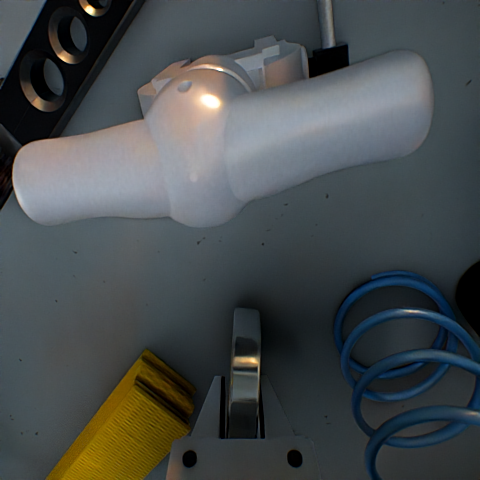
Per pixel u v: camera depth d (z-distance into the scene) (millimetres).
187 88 97
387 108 91
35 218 117
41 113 205
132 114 218
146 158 96
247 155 92
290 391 283
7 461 357
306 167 96
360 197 220
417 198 216
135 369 278
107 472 293
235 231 238
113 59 207
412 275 232
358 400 204
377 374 192
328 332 258
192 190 95
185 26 197
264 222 233
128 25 196
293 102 92
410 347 255
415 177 212
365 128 93
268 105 92
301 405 287
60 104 202
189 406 276
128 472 289
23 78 200
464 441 279
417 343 253
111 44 191
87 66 192
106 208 108
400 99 91
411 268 233
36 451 347
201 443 159
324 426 292
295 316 257
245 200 101
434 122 200
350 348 225
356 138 94
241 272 249
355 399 204
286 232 234
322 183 219
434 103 196
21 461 355
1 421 337
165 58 204
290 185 100
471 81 191
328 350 264
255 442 157
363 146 95
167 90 98
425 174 210
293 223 231
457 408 157
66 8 184
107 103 217
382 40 188
